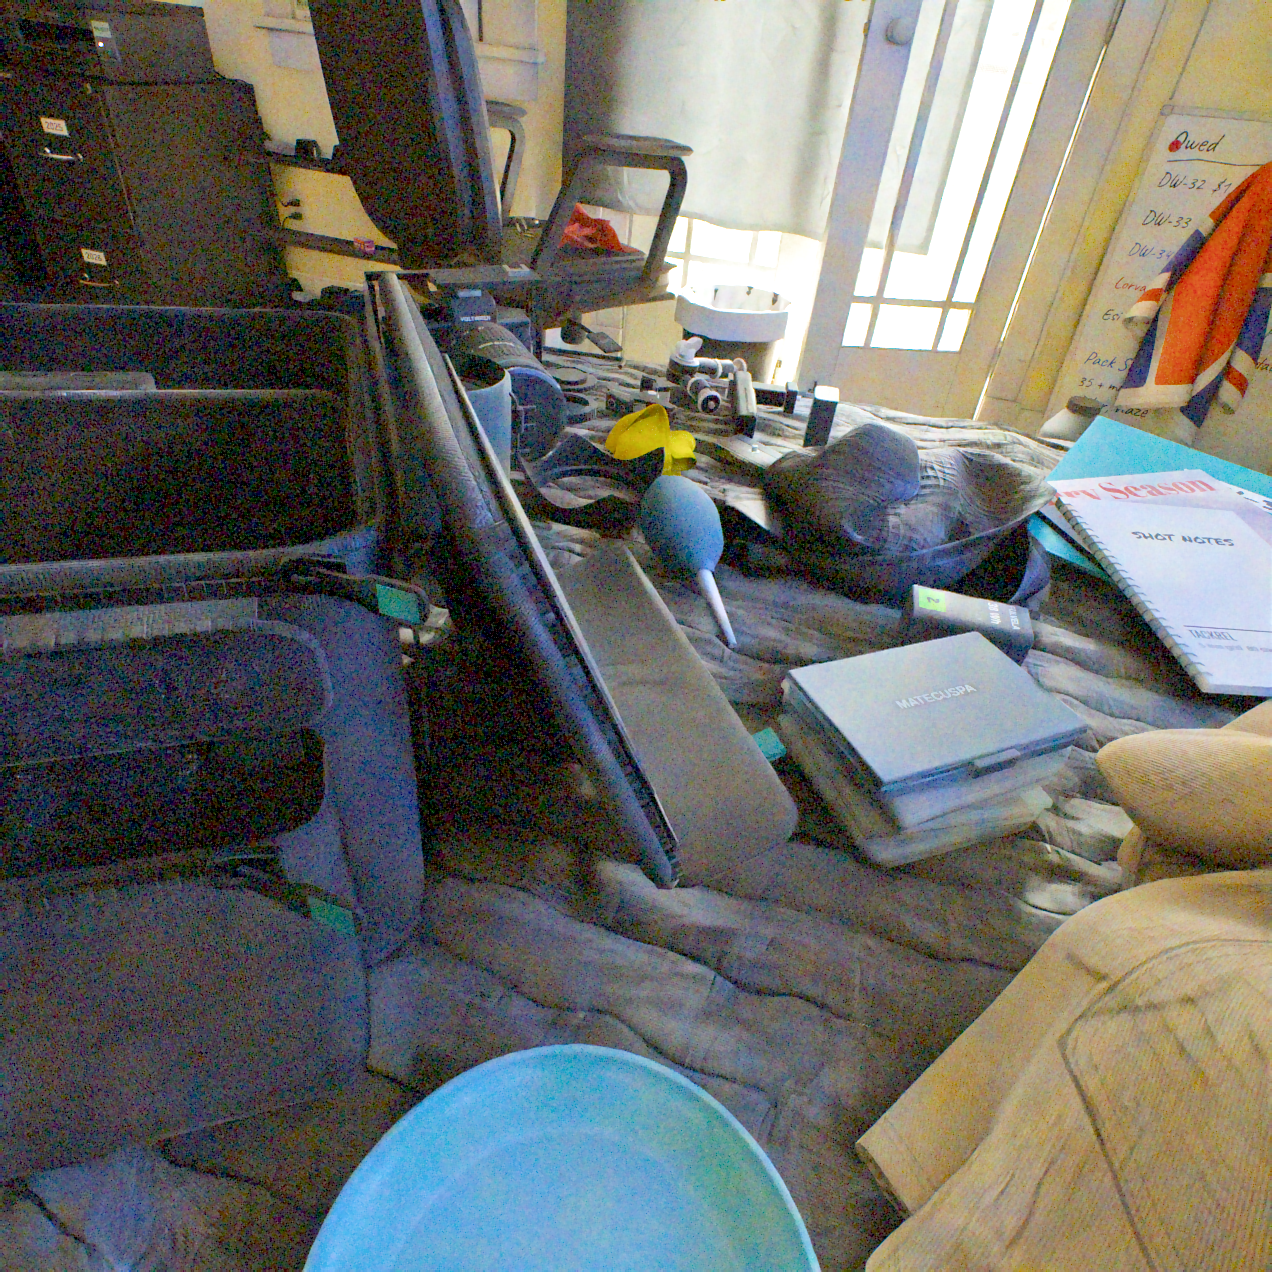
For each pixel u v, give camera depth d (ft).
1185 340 6.518
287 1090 0.800
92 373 1.242
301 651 0.645
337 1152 0.907
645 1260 0.833
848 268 6.944
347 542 0.708
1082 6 6.026
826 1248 0.870
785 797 1.164
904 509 1.883
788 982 1.109
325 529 1.329
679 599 1.828
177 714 0.666
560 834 1.302
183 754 0.732
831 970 1.123
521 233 5.986
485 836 1.264
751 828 1.142
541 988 1.086
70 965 0.642
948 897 1.248
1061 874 1.311
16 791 0.703
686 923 1.165
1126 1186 0.818
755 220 7.278
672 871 1.018
